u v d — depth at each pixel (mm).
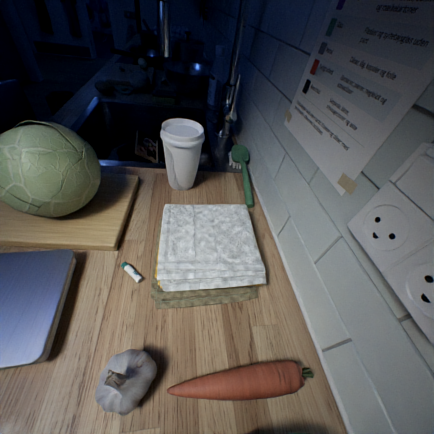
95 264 333
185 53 1171
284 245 389
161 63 1249
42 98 2766
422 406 170
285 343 292
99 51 4873
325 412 247
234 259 319
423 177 150
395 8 194
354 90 238
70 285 306
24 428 206
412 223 158
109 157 844
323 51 290
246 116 615
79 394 228
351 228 212
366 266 221
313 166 309
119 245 363
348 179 243
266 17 484
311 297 310
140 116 823
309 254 320
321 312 288
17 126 324
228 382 231
